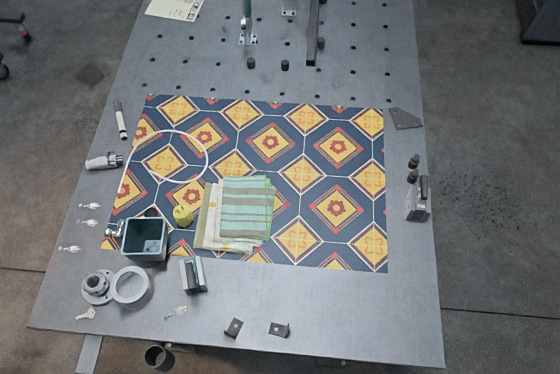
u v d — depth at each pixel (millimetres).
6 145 2202
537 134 2193
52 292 963
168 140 1155
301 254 996
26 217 2006
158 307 944
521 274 1846
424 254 994
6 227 1982
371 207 1052
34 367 1693
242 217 1025
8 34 2591
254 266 986
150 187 1086
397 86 1237
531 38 2418
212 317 932
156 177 1100
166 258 998
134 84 1253
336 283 964
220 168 1111
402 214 1044
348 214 1044
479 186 2054
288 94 1228
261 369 1679
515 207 1998
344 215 1042
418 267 980
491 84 2355
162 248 921
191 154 1132
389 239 1013
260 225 1023
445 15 2621
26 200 2048
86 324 928
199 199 1068
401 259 989
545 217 1972
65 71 2441
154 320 931
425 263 984
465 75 2389
